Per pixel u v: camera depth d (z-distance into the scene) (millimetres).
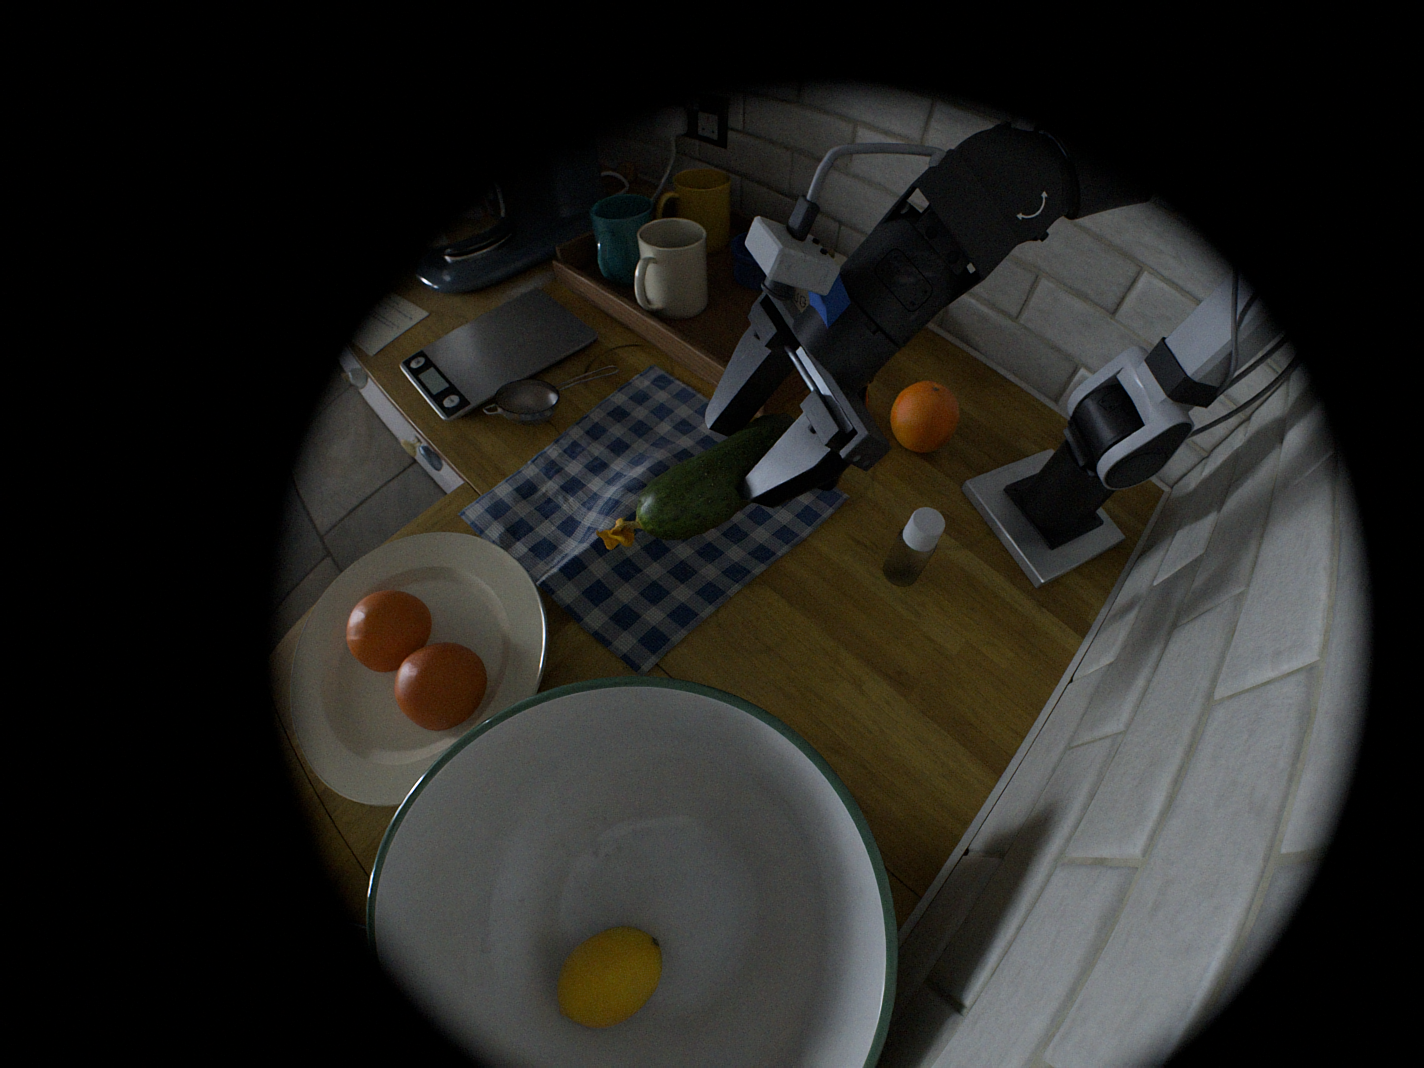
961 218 200
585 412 521
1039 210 201
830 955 285
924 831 396
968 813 406
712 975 323
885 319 250
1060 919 220
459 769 254
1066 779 324
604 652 419
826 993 272
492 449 487
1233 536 336
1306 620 200
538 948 299
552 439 501
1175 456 563
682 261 518
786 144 578
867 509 517
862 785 404
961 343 651
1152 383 364
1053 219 216
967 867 359
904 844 390
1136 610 433
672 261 514
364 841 330
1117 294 480
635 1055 277
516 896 300
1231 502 381
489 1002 255
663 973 320
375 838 332
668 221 531
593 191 632
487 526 446
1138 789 241
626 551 448
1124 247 439
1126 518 567
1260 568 270
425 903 243
